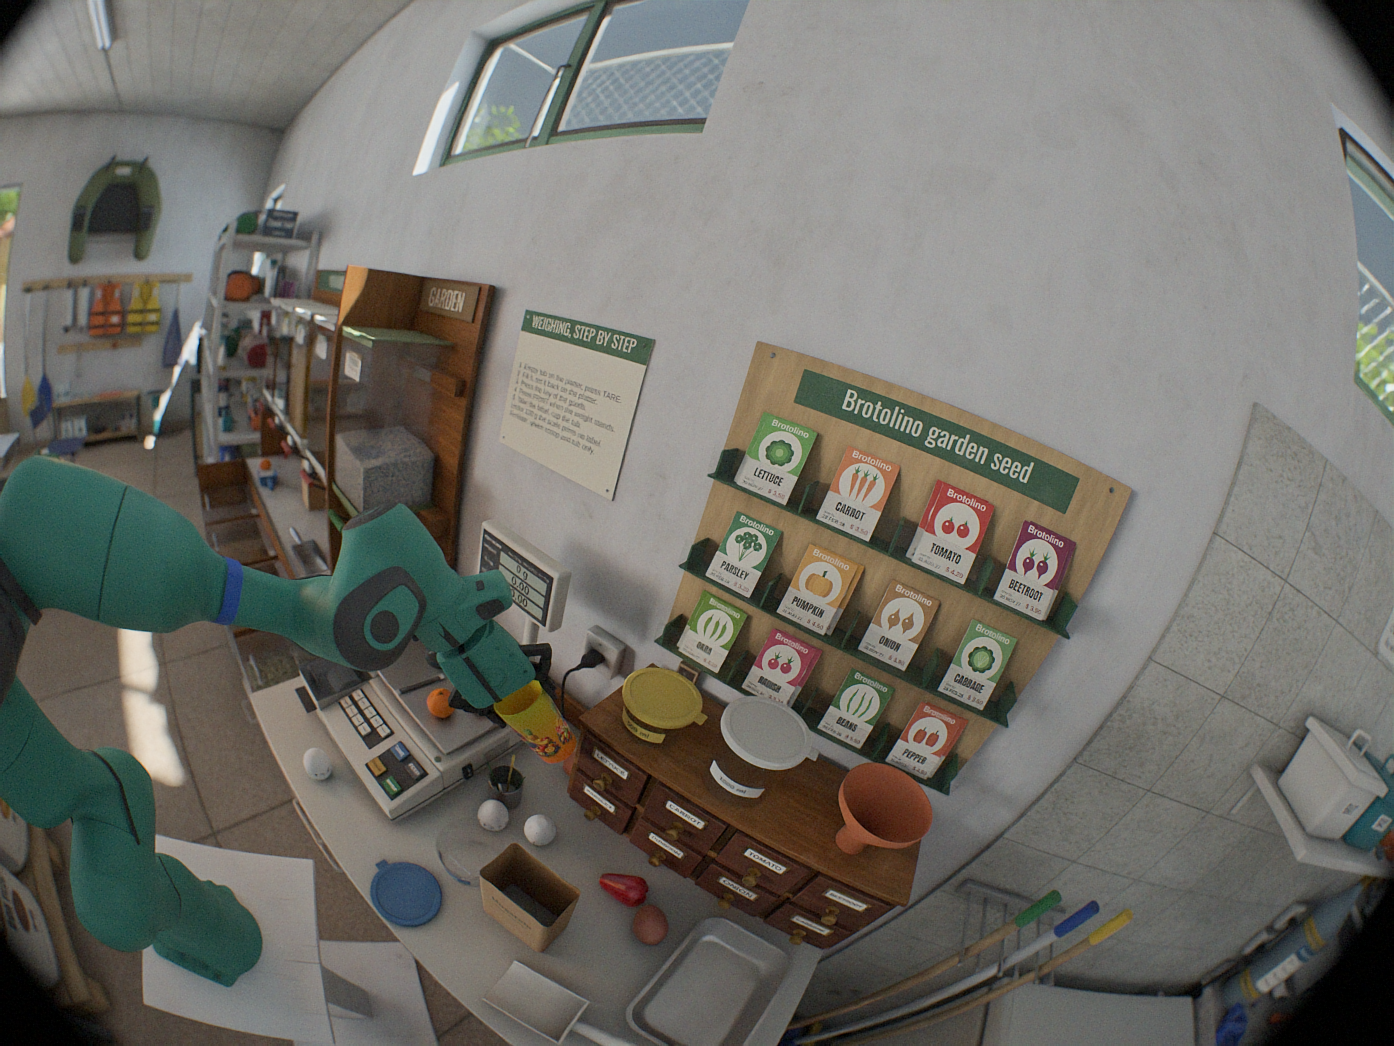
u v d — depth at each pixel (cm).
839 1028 54.8
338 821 52.0
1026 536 46.6
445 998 64.6
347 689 71.5
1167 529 37.7
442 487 107.0
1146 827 35.6
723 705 77.2
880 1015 48.9
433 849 56.0
